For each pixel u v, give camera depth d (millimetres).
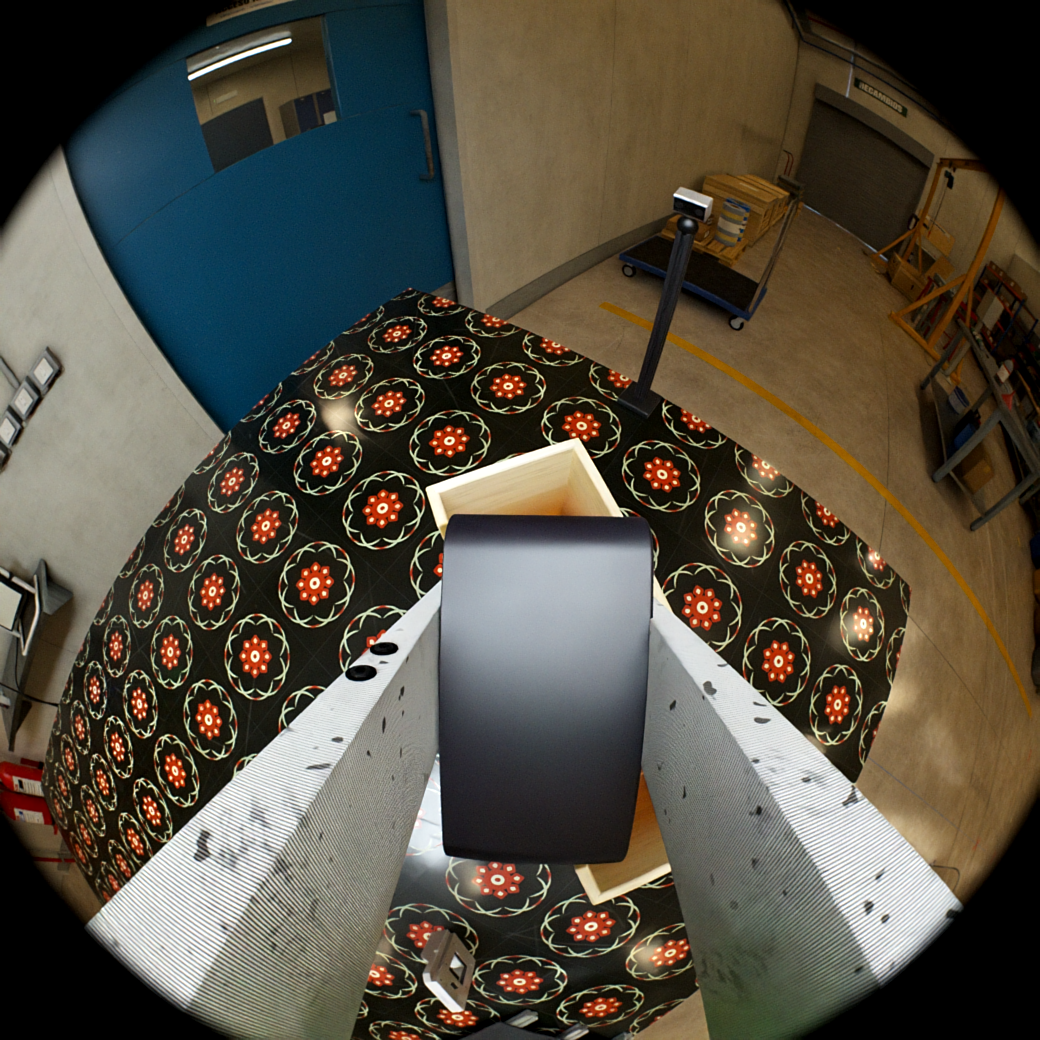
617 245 2251
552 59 747
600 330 1880
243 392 1105
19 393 267
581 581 61
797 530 529
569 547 62
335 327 1274
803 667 434
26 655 344
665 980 219
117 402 616
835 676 421
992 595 1074
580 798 54
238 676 444
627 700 57
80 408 503
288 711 428
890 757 865
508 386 659
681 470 579
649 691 56
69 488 553
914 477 1482
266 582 510
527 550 63
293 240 884
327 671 455
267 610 491
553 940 283
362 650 469
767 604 480
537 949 276
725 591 492
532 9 439
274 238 825
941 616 1104
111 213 300
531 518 67
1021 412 689
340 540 538
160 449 827
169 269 597
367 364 703
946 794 628
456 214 1245
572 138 1236
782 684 427
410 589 506
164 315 677
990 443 1710
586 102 1068
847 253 3291
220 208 598
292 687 443
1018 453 1446
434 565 520
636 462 586
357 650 469
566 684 58
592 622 60
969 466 1201
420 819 372
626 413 629
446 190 1155
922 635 1084
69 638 645
